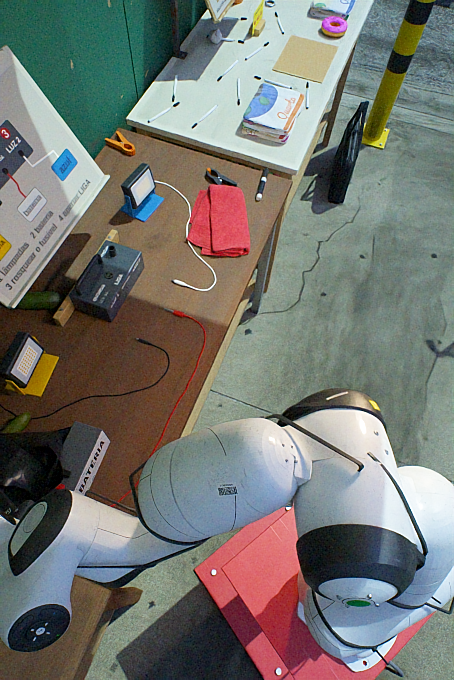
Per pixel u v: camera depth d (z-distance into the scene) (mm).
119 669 1467
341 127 2760
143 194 1329
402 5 3421
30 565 569
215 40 1773
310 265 2260
